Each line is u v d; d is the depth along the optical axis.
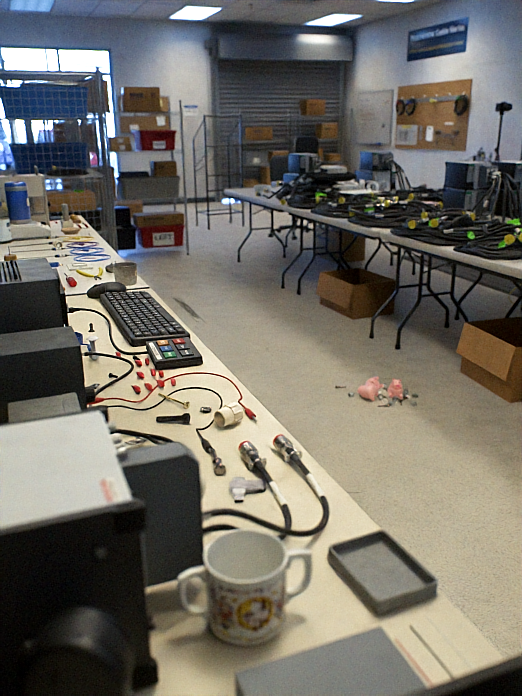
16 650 0.498
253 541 0.641
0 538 0.466
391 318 4.749
